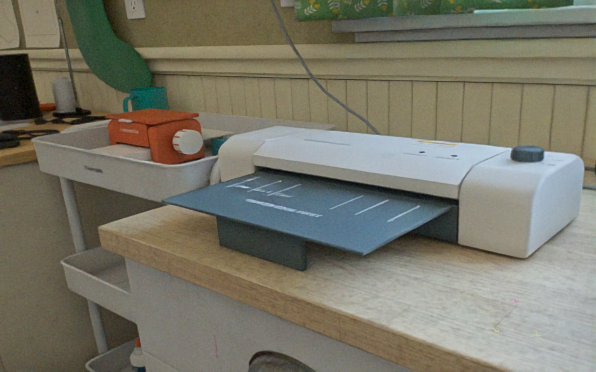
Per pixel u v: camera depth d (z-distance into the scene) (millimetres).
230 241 517
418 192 511
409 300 411
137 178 813
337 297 420
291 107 1137
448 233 503
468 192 478
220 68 1217
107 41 1393
